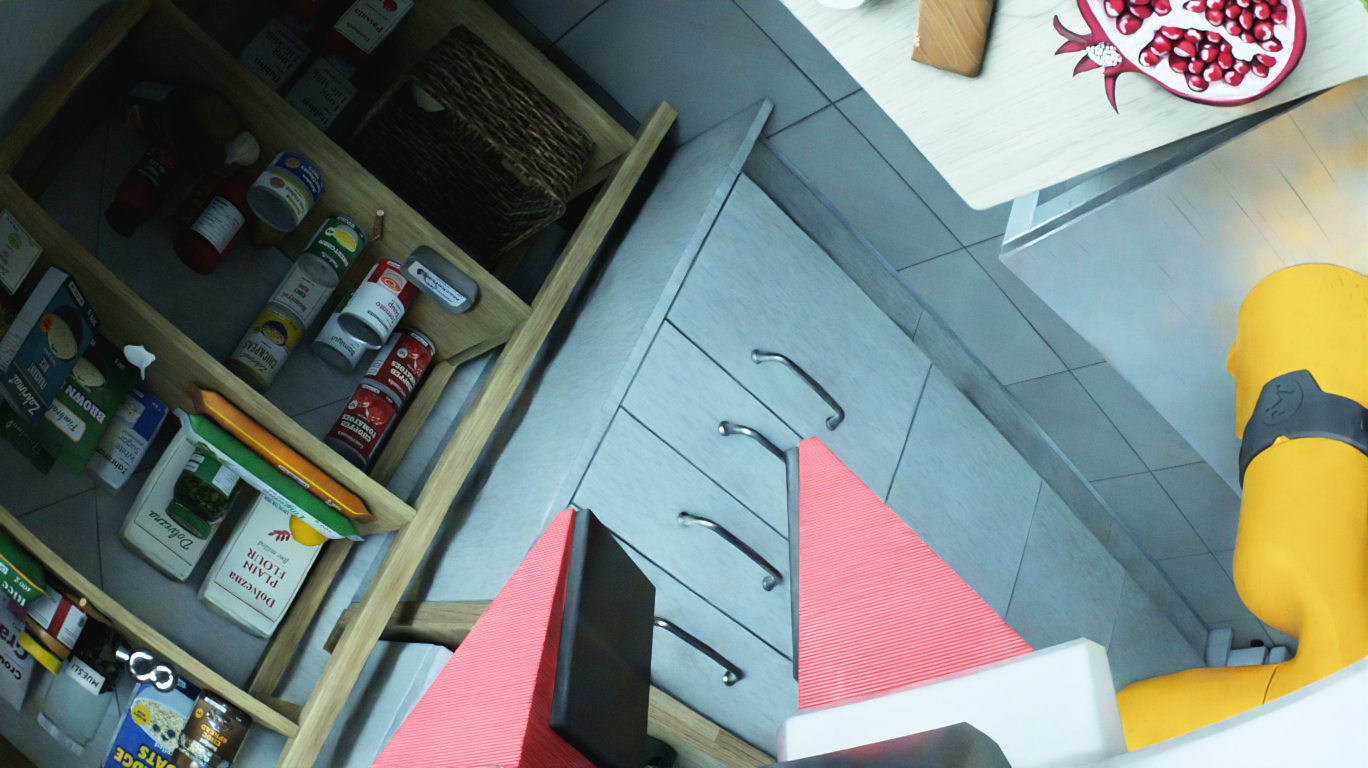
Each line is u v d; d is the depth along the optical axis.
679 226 1.493
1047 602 1.788
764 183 1.635
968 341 1.865
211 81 1.261
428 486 1.311
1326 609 0.503
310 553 1.410
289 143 1.312
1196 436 0.851
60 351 1.120
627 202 1.760
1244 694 0.514
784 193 1.659
